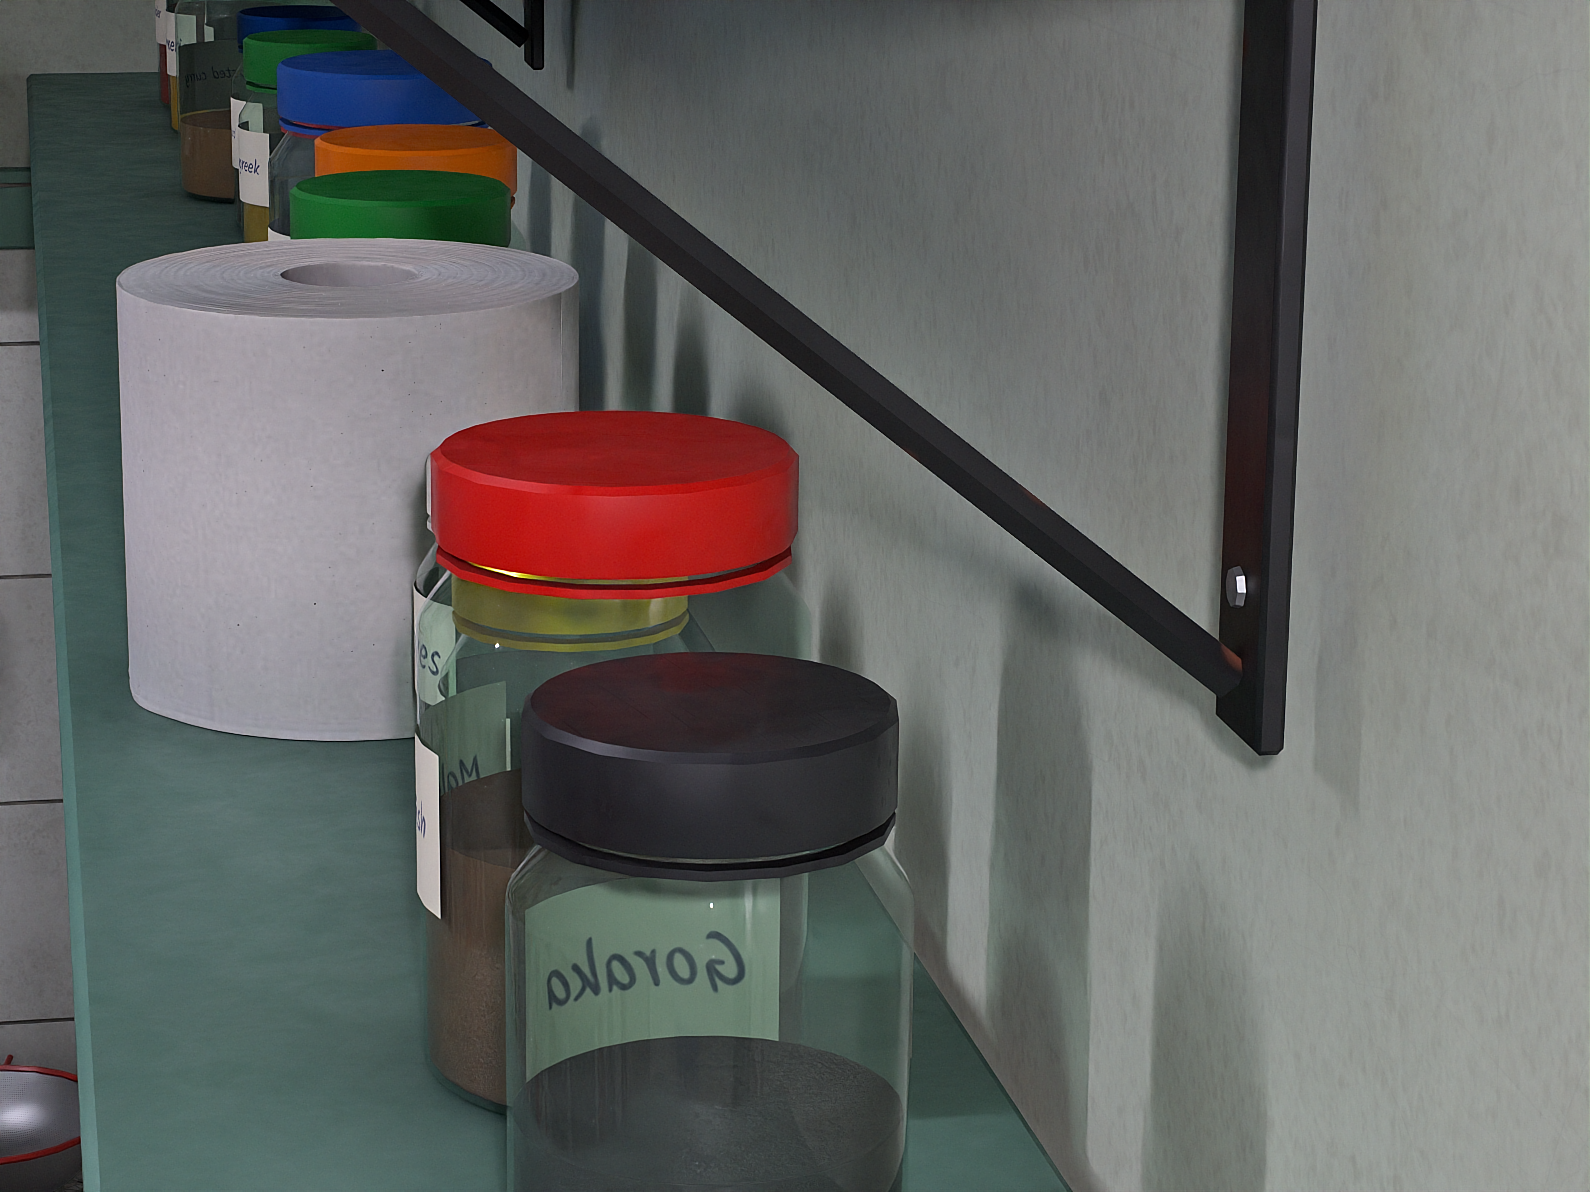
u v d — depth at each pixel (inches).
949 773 35.05
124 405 40.89
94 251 68.79
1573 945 20.81
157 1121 30.32
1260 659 23.85
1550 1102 21.22
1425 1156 23.20
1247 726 24.11
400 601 39.92
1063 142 30.36
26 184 93.88
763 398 43.25
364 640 39.93
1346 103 23.84
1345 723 24.32
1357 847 24.18
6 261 94.33
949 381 34.45
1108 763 29.78
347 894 35.56
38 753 97.60
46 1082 94.46
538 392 40.46
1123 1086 29.72
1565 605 20.73
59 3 93.37
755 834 25.26
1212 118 26.54
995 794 33.38
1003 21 32.06
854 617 38.88
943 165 34.35
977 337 33.37
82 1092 31.12
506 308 39.82
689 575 29.27
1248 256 23.72
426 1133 30.15
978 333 33.33
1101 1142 30.42
